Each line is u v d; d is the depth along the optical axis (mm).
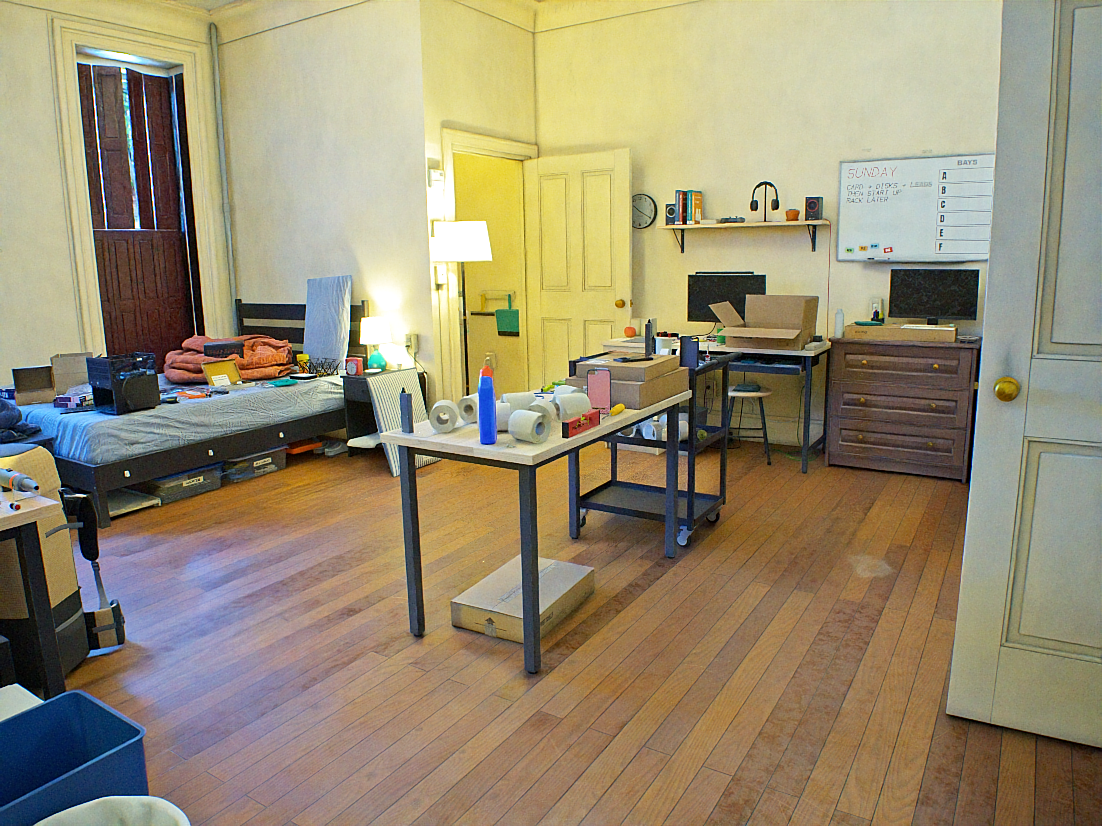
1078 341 1828
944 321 4623
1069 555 1915
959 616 2073
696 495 3810
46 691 1787
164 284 5851
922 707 2186
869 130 4663
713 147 5206
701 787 1888
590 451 5214
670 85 5291
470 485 4494
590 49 5563
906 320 4740
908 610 2794
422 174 4934
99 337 5255
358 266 5377
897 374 4393
